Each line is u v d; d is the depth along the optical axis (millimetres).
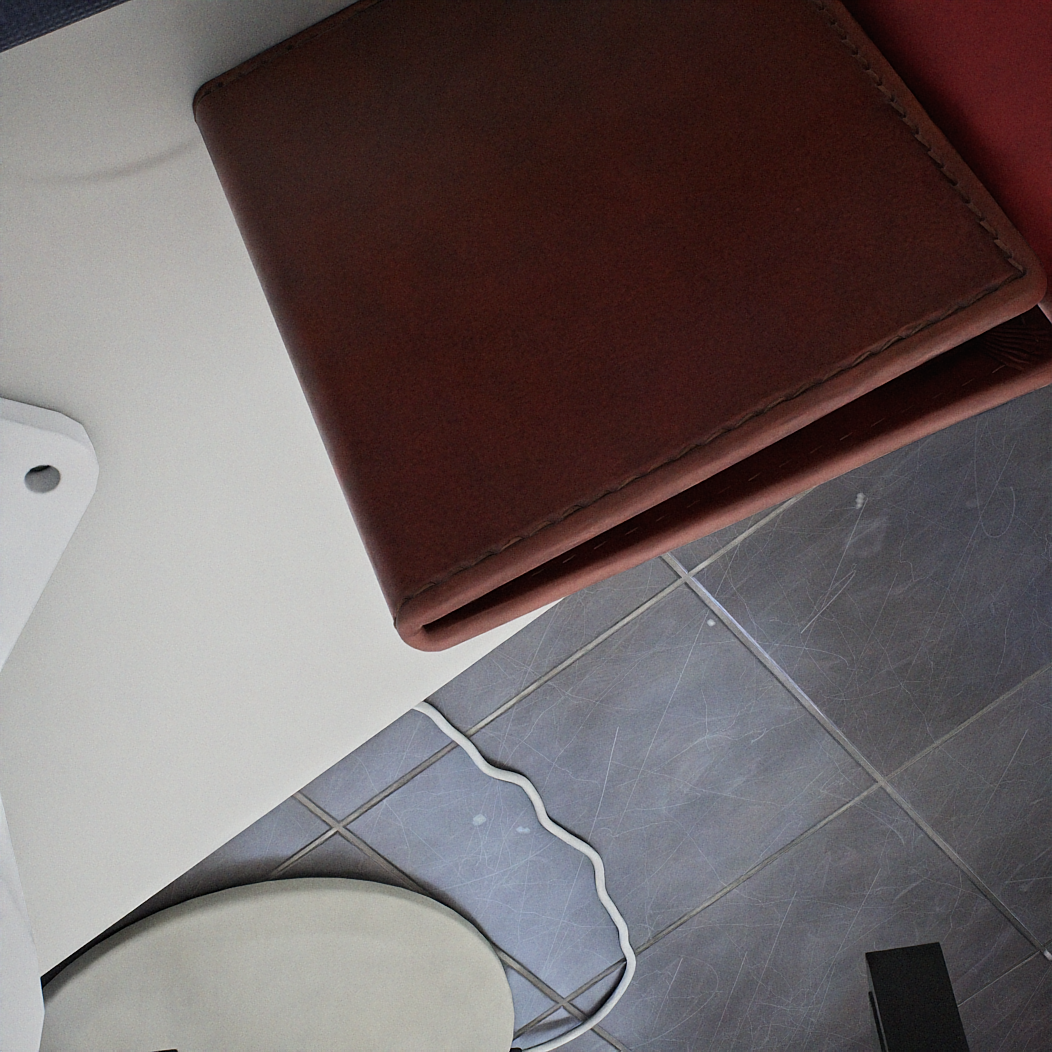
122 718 417
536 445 286
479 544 280
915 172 292
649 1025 2166
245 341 380
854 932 2171
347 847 1929
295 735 431
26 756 416
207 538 400
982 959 2249
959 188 288
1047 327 286
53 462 376
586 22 330
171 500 394
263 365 383
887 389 286
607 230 304
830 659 1959
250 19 348
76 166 354
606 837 2007
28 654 404
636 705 1928
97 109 350
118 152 355
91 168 355
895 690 2002
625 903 2061
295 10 349
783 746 2003
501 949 2051
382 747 1877
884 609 1944
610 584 1845
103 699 414
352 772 1883
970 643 1995
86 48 343
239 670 418
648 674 1912
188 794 432
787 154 301
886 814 2090
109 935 1912
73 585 398
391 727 1867
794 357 281
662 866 2047
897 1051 139
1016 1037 2337
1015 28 290
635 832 2013
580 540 277
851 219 291
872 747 2035
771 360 282
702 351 286
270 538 404
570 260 303
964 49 297
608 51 325
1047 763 2111
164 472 390
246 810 438
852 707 1999
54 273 363
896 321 279
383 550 285
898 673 1991
